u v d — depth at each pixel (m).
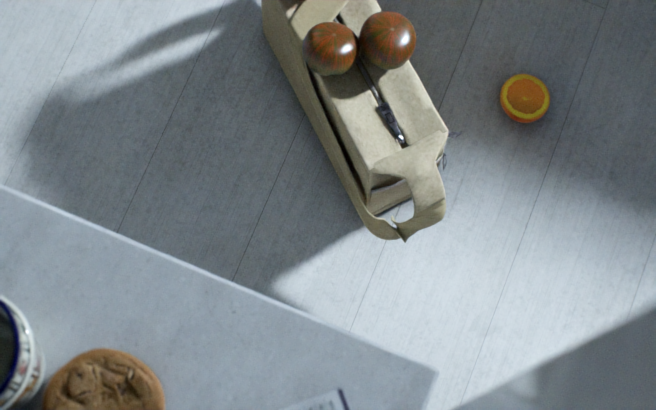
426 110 1.489
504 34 1.789
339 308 1.674
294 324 0.804
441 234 1.706
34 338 0.769
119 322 0.801
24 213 0.819
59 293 0.806
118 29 1.776
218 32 1.778
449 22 1.791
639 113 1.761
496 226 1.711
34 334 0.798
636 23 1.799
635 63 1.782
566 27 1.794
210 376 0.793
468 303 1.680
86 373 0.781
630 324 0.289
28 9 1.781
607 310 1.682
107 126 1.736
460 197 1.721
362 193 1.592
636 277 1.696
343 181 1.701
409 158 1.462
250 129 1.740
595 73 1.776
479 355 1.661
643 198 1.727
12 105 1.740
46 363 0.793
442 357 1.659
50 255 0.812
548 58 1.780
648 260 1.703
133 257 0.813
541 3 1.804
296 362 0.797
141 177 1.717
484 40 1.785
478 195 1.722
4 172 1.714
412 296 1.681
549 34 1.791
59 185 1.711
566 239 1.708
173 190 1.713
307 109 1.711
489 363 1.659
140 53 1.766
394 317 1.673
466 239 1.705
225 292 0.809
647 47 1.789
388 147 1.481
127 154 1.725
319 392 0.793
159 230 1.697
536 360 1.661
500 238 1.706
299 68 1.559
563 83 1.770
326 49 1.444
